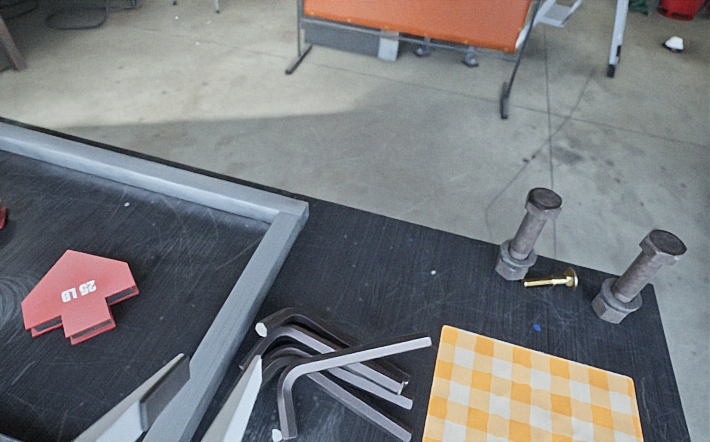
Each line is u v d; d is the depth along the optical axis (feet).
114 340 1.263
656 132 7.584
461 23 7.193
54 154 1.719
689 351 4.574
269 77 7.911
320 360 1.150
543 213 1.263
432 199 5.946
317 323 1.311
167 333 1.292
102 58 7.971
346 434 1.132
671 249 1.177
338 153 6.500
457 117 7.433
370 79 8.125
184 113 6.934
